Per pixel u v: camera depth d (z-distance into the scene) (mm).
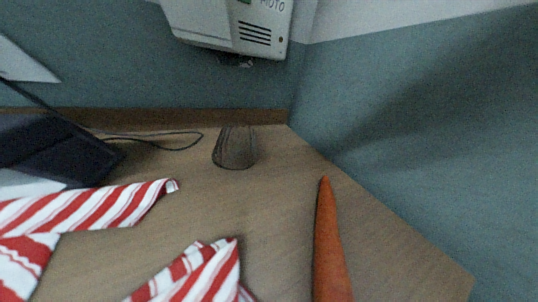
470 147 100
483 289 114
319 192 152
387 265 104
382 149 160
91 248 92
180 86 211
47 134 104
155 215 116
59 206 98
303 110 294
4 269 77
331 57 190
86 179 123
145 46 163
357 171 203
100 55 156
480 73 88
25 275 77
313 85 241
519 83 78
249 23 159
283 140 275
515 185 88
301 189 163
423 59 110
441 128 111
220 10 121
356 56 158
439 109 109
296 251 105
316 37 205
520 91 78
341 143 217
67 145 115
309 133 297
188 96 228
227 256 88
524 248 91
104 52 155
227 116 275
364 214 142
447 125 107
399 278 98
